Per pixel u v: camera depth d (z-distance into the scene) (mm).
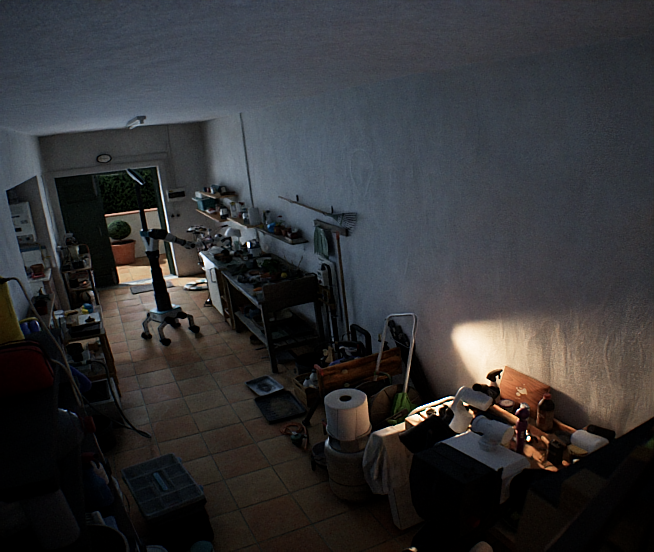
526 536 607
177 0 878
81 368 3106
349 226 3830
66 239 6743
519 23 1316
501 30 1421
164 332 5610
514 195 2265
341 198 3857
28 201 5781
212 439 3440
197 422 3682
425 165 2814
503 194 2324
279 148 4813
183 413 3823
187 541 2328
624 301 1842
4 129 3837
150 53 1400
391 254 3364
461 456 1346
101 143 7093
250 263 5394
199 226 7544
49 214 6250
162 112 4280
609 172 1782
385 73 2563
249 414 3779
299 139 4338
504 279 2438
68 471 1096
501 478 1249
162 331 5219
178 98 2999
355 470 2595
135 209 10167
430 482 1296
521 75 2040
